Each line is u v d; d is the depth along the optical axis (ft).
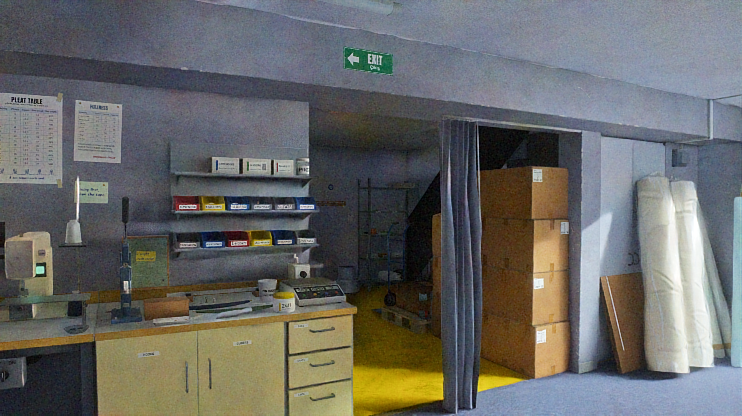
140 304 7.750
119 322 6.489
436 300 16.663
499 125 12.231
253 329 6.989
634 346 13.329
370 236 25.340
